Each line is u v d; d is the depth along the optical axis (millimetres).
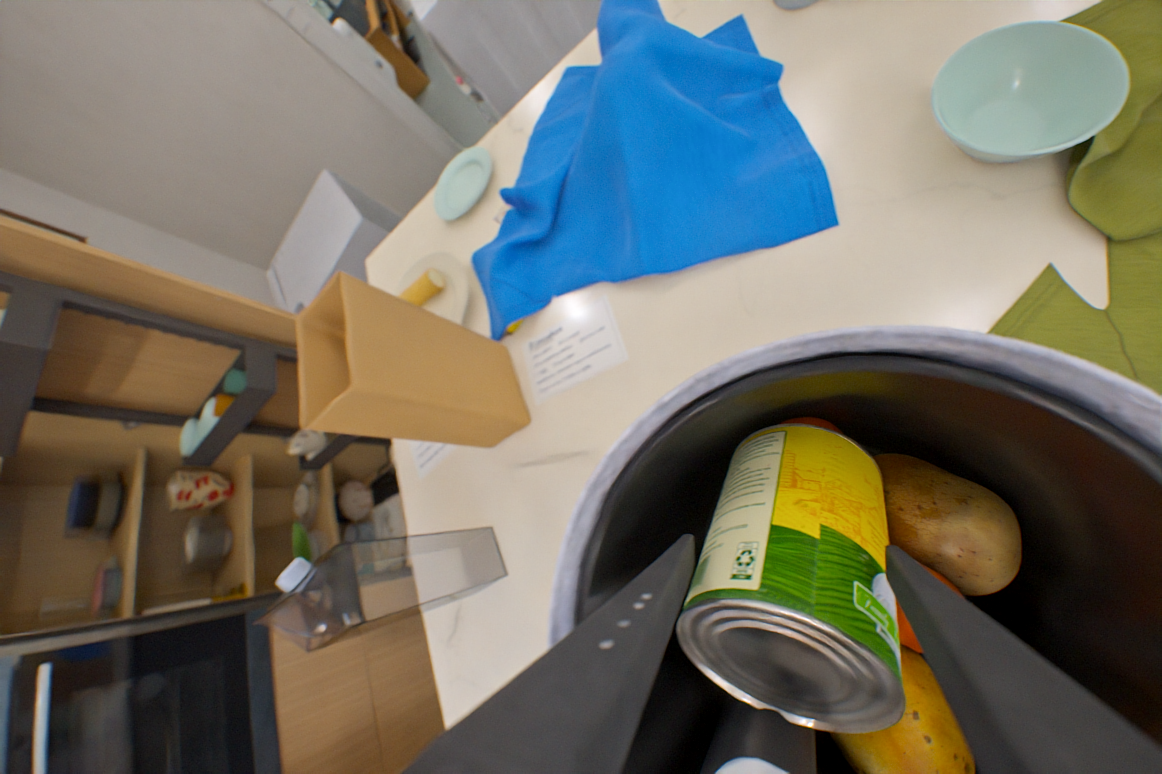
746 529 145
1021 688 61
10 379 603
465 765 61
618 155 436
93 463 1109
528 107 665
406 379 361
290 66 1529
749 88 439
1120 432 92
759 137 435
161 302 788
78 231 1526
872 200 368
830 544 129
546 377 524
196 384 1017
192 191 1764
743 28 475
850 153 386
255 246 2127
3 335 549
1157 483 87
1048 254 292
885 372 124
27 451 956
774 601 115
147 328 772
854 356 129
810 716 138
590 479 154
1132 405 87
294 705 995
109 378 882
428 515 587
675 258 444
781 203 389
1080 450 105
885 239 356
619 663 83
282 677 1006
